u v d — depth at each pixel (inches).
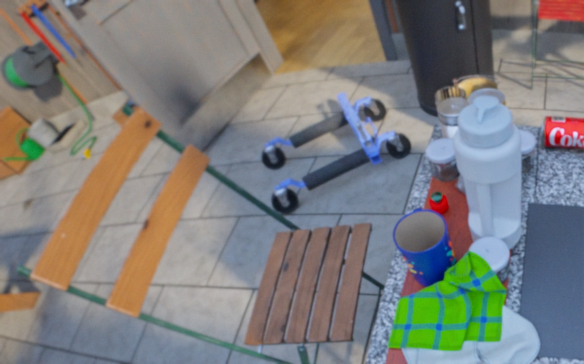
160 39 45.58
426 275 19.65
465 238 22.67
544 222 23.08
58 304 48.61
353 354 44.82
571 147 25.82
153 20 42.57
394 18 66.28
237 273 50.39
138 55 42.80
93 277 51.08
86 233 14.69
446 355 18.80
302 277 29.67
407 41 52.80
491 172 15.49
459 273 18.69
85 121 79.38
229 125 68.45
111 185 16.15
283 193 51.18
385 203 55.68
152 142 68.85
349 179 58.34
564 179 24.99
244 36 63.60
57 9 26.27
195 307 47.89
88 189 14.72
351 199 56.26
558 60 70.35
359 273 29.80
